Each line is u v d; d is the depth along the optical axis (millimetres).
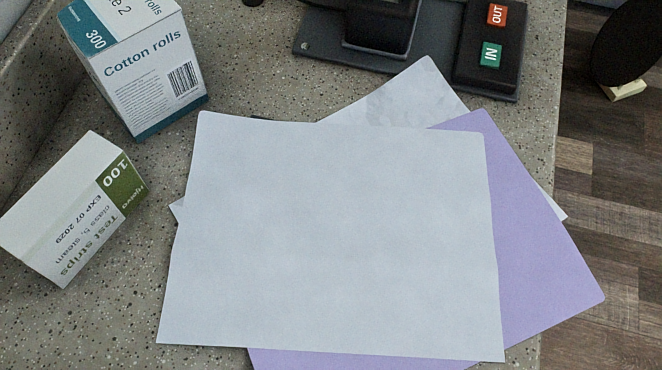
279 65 557
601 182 1534
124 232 467
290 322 430
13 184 479
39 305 436
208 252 451
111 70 423
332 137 514
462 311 439
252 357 415
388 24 517
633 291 1385
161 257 457
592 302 452
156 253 459
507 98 537
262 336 424
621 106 1662
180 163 500
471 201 484
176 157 503
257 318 431
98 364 416
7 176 469
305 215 474
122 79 438
